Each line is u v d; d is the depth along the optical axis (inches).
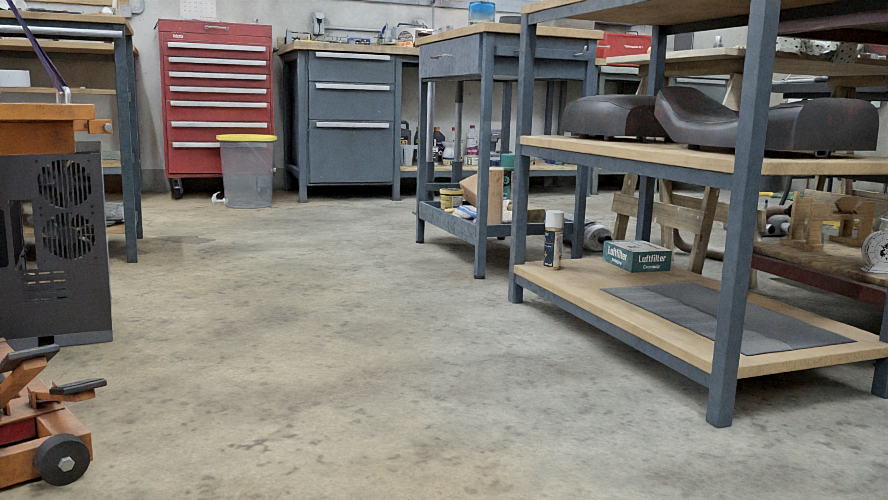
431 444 48.29
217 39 154.44
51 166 61.53
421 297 84.94
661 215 94.93
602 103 70.69
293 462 45.33
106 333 66.10
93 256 64.39
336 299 83.03
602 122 70.31
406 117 191.50
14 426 45.00
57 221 63.00
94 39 107.30
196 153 156.92
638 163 59.55
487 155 91.45
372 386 57.89
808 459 47.50
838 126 51.91
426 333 71.67
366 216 143.93
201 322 73.06
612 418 53.13
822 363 54.35
